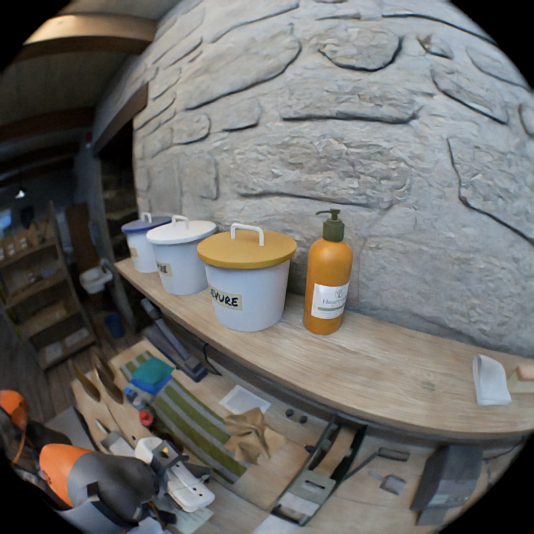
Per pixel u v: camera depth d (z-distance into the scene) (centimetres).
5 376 69.3
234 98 41.6
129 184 169.9
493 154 14.0
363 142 30.3
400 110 23.0
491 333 21.8
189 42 38.9
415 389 21.5
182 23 34.6
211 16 29.6
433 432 14.1
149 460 21.6
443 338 29.8
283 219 46.4
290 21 23.3
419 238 30.5
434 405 17.4
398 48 15.7
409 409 18.7
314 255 31.8
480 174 17.8
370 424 48.5
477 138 15.6
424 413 17.0
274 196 46.3
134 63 58.5
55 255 153.5
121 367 78.6
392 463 35.3
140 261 58.6
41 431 22.2
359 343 33.5
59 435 31.4
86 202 204.4
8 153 75.6
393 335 34.0
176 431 54.5
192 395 71.7
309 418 62.3
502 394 10.4
